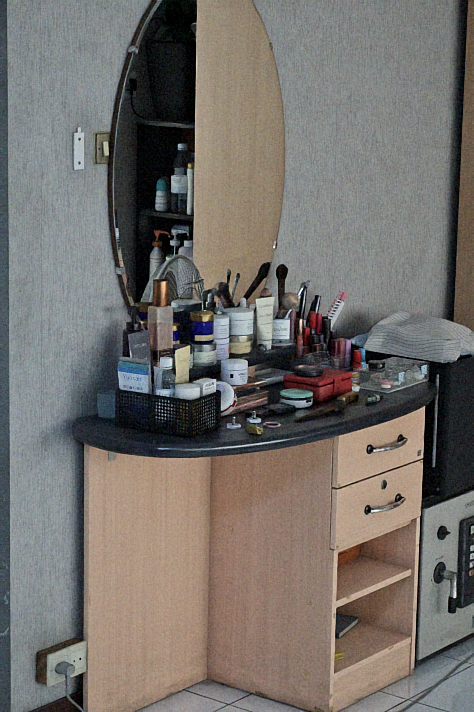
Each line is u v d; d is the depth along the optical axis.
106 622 4.106
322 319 4.523
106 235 3.995
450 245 5.135
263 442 3.834
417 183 4.955
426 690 4.397
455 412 4.454
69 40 3.821
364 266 4.808
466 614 4.674
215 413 3.891
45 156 3.812
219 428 3.909
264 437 3.843
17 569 3.920
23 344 3.838
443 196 5.069
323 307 4.686
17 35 3.701
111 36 3.920
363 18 4.648
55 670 3.998
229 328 4.221
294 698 4.272
